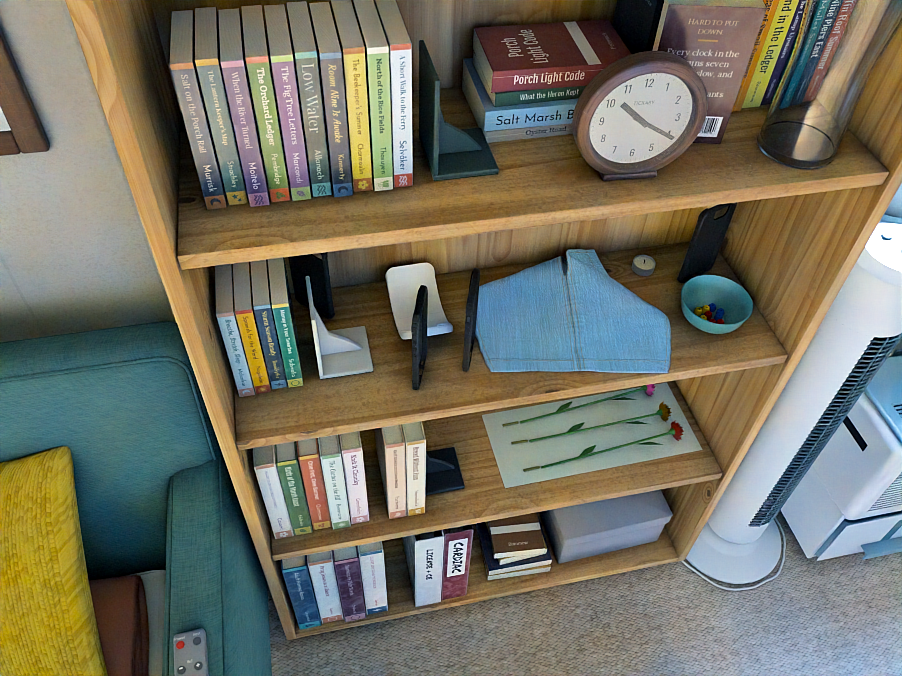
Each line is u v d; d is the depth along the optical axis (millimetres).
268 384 1111
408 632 1680
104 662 1144
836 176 933
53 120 994
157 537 1337
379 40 768
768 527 1850
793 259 1158
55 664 1095
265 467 1177
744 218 1272
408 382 1144
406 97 810
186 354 1139
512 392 1137
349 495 1295
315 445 1202
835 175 935
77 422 1138
